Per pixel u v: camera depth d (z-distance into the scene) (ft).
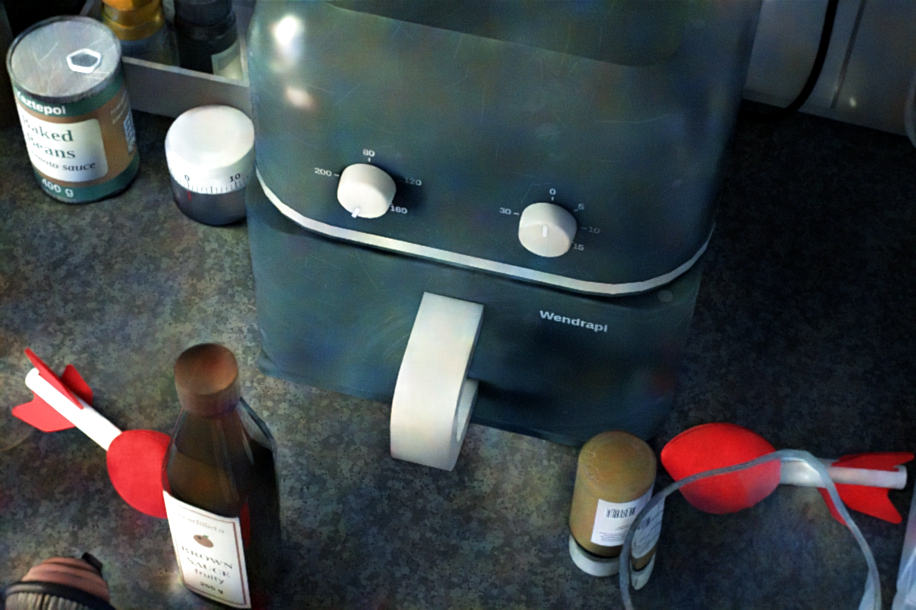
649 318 3.104
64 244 3.832
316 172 3.008
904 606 3.160
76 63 3.680
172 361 3.656
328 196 3.054
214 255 3.824
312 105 2.890
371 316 3.305
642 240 2.966
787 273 3.837
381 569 3.381
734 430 3.415
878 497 3.465
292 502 3.464
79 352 3.663
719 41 2.864
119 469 3.356
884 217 3.939
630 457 3.166
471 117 2.829
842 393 3.652
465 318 3.167
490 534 3.433
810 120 4.109
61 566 3.160
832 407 3.631
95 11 4.019
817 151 4.051
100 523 3.424
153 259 3.813
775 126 4.094
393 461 3.526
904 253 3.879
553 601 3.350
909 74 3.959
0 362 3.643
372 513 3.454
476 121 2.831
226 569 3.141
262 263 3.289
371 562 3.389
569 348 3.225
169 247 3.834
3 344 3.670
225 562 3.120
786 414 3.618
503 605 3.342
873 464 3.433
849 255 3.871
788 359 3.700
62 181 3.835
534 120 2.805
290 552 3.398
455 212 3.000
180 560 3.200
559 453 3.547
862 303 3.793
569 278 3.060
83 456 3.513
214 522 3.010
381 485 3.492
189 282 3.779
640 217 2.914
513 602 3.347
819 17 3.905
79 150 3.751
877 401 3.643
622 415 3.359
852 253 3.875
